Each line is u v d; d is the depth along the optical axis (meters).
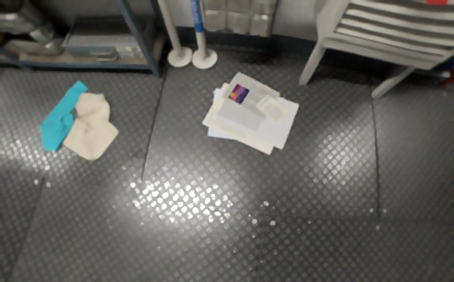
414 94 0.950
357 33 0.570
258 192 0.811
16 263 0.711
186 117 0.892
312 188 0.817
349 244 0.754
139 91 0.925
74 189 0.798
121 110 0.899
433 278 0.713
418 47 0.565
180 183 0.817
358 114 0.908
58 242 0.736
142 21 0.837
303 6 0.722
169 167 0.833
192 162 0.840
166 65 0.964
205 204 0.796
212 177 0.825
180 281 0.714
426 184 0.820
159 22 0.867
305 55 0.985
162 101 0.911
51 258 0.718
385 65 0.928
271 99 0.916
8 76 0.954
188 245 0.753
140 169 0.829
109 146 0.853
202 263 0.736
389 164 0.845
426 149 0.867
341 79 0.958
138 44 0.721
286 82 0.945
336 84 0.949
